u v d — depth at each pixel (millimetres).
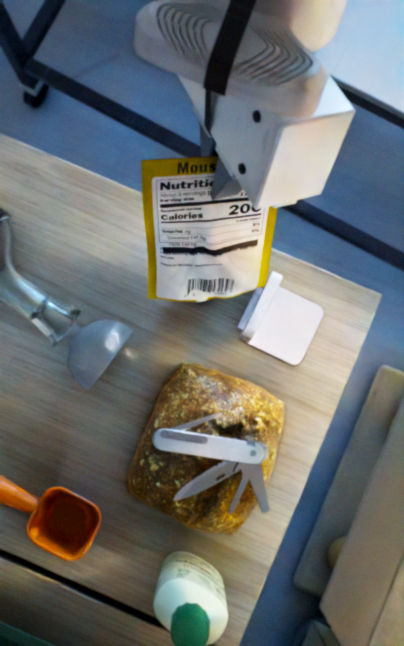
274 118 380
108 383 891
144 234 907
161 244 544
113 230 907
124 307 899
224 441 782
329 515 1643
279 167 402
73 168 914
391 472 1278
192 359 894
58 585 871
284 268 903
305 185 426
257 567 872
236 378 852
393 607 1035
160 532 876
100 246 906
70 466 883
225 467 786
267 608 1664
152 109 1765
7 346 895
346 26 926
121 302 900
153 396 890
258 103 356
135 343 895
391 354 1713
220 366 893
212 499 810
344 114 388
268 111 384
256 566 872
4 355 894
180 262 554
